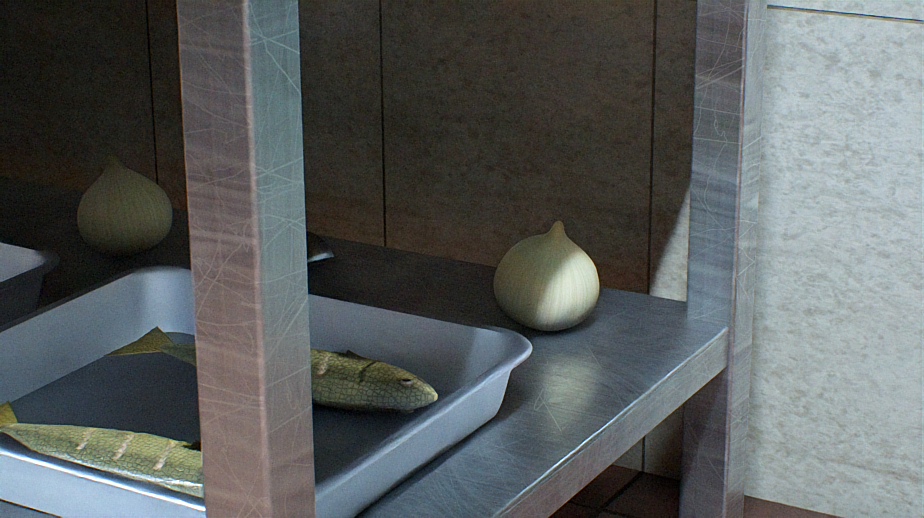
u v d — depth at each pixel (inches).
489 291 54.88
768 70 55.19
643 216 58.71
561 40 58.40
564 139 59.36
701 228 51.57
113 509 39.89
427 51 61.02
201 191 31.72
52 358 48.54
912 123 53.41
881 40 53.17
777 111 55.41
